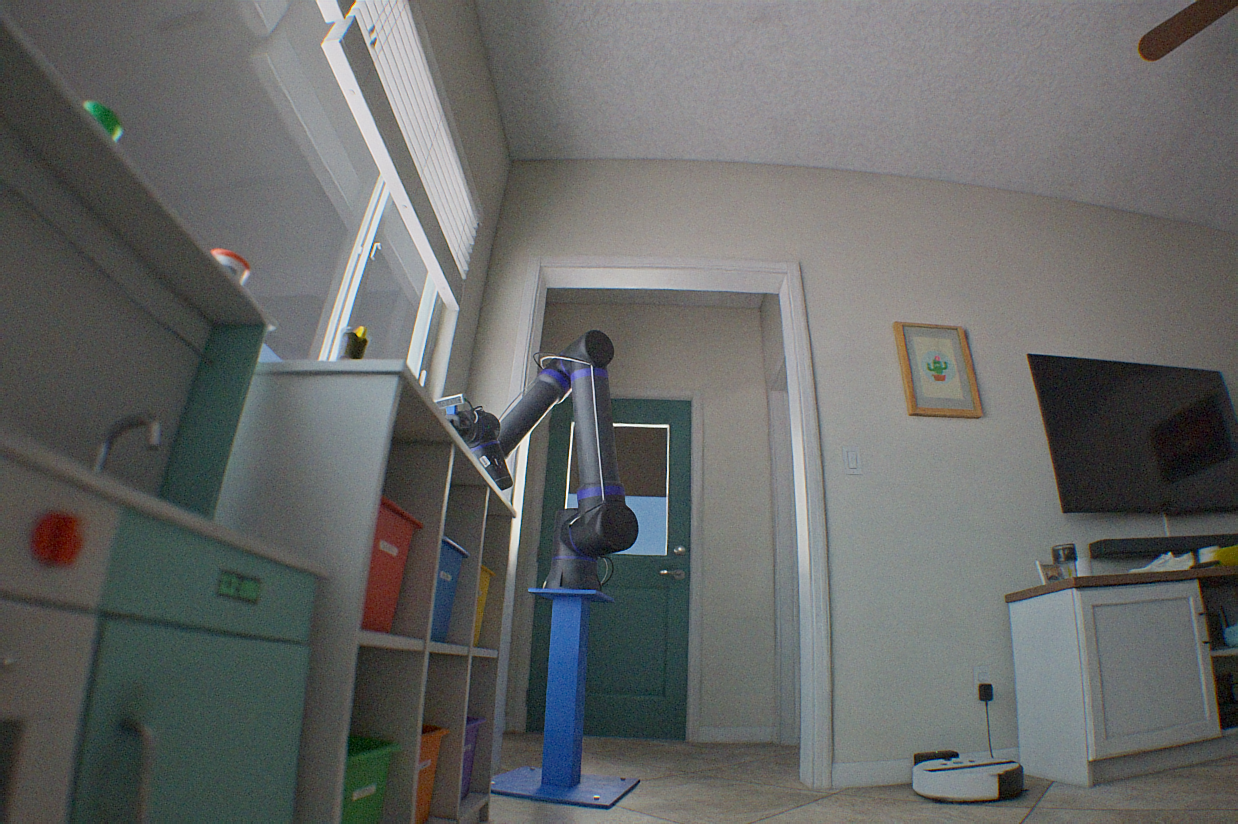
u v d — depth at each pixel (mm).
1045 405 2084
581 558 1914
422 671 892
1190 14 1352
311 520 719
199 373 774
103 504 343
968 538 1996
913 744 1733
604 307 3979
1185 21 1377
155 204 552
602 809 1450
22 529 275
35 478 286
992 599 1903
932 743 1728
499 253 2573
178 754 396
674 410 3665
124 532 363
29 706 266
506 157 2715
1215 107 1905
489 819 1266
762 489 3447
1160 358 2255
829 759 1725
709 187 2684
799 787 1736
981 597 1909
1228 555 1512
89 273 561
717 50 2173
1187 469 1941
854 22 1972
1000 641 1842
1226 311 2353
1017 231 2555
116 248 598
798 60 2176
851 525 2041
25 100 396
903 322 2324
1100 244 2525
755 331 3864
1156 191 2448
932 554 1982
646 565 3305
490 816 1293
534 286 2474
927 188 2667
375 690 881
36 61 362
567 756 1688
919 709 1777
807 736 1815
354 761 658
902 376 2256
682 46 2169
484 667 1390
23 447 272
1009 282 2434
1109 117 2120
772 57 2178
